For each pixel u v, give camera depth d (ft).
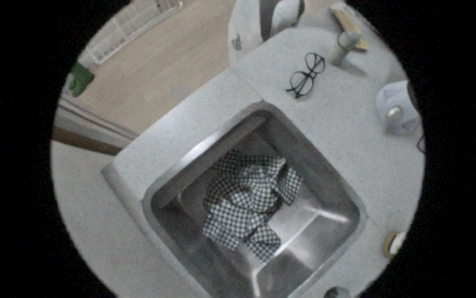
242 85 1.146
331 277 0.944
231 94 1.133
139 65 4.466
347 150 1.085
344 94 1.157
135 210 0.991
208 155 1.185
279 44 1.215
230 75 1.158
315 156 1.070
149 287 0.692
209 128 1.089
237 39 1.620
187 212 1.507
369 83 1.183
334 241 1.062
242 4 1.264
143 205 0.994
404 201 1.032
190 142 1.071
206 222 1.500
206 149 1.070
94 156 1.077
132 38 4.562
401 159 1.085
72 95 4.192
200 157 1.126
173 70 4.447
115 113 4.206
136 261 0.758
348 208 1.134
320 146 1.085
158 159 1.048
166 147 1.062
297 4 1.094
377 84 1.185
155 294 0.685
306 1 5.077
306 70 1.181
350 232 1.014
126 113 4.211
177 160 1.050
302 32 1.245
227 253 1.462
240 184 1.509
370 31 1.296
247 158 1.607
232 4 4.931
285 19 1.194
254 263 1.451
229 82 1.148
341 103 1.143
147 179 1.025
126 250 0.757
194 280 0.930
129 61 4.488
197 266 0.963
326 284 0.936
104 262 0.587
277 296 0.988
